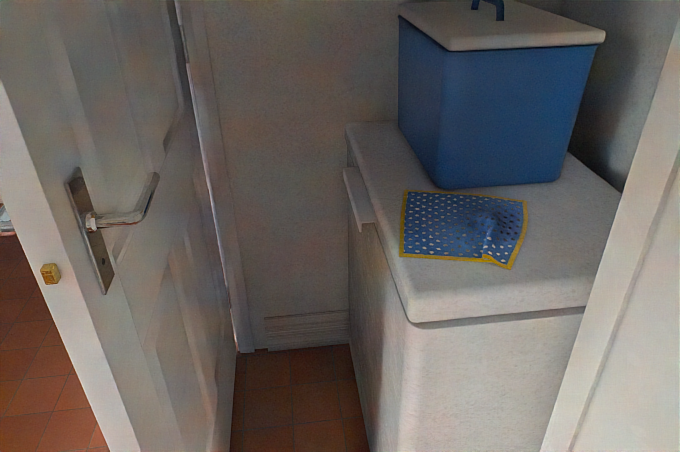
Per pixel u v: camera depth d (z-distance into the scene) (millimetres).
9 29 433
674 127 530
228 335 1593
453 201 947
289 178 1440
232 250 1529
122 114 731
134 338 692
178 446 907
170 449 826
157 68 963
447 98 890
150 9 945
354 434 1477
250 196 1455
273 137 1369
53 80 509
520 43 842
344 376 1664
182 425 934
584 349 732
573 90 901
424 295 722
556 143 958
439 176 981
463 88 873
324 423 1511
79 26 597
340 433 1480
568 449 802
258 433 1485
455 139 927
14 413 1562
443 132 928
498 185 996
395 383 906
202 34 1196
